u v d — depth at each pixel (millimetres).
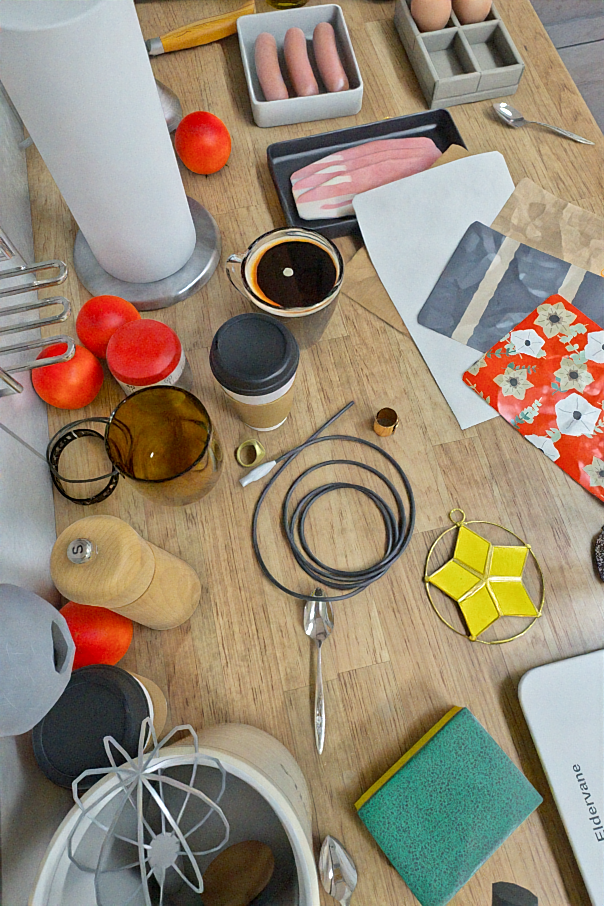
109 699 319
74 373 463
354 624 434
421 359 516
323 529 461
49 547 443
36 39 329
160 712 368
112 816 305
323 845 375
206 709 414
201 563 452
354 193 570
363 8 686
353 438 485
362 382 508
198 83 645
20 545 396
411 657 425
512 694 416
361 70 649
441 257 551
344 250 560
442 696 416
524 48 657
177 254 522
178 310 538
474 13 623
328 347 521
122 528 296
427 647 428
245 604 440
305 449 486
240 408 434
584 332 516
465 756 373
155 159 433
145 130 409
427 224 552
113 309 480
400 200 547
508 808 362
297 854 247
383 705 414
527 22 673
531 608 433
